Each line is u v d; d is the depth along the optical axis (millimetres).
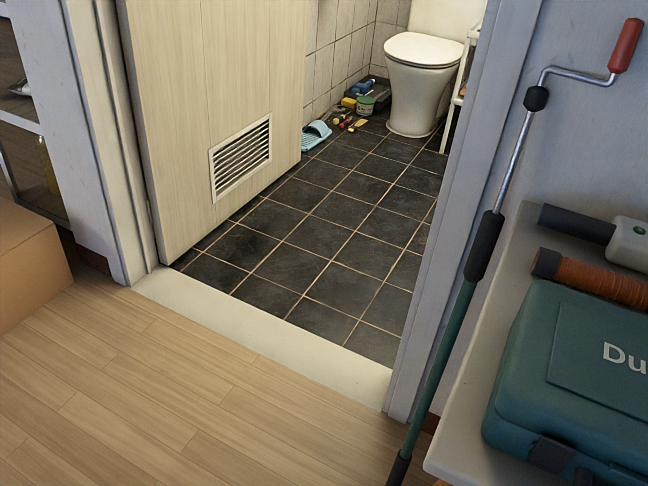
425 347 1043
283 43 1734
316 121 2400
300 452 1153
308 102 2441
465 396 463
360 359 1373
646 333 436
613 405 373
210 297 1514
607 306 465
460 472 404
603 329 437
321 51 2372
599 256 650
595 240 649
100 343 1354
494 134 727
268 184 2015
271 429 1194
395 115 2489
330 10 2305
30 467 1068
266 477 1099
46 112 1254
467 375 483
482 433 425
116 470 1082
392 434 1206
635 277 621
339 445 1174
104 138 1229
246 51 1560
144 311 1460
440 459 412
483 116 720
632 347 422
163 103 1317
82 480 1057
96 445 1124
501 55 663
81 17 1048
